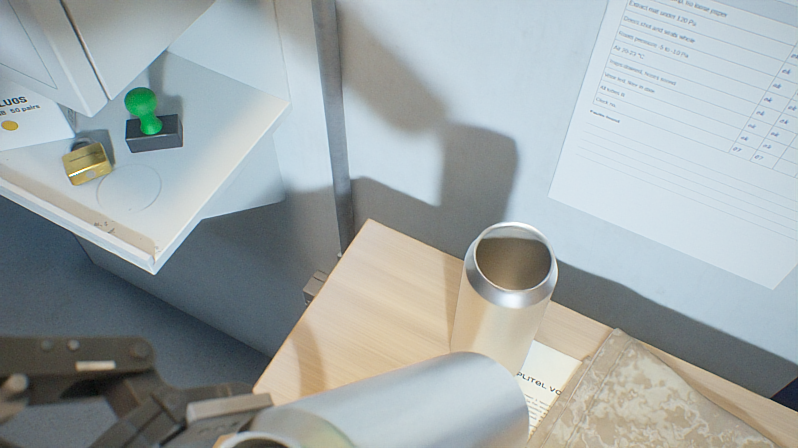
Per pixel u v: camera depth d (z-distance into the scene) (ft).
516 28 1.740
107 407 4.879
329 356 2.032
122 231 2.147
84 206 2.198
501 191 2.270
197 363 5.066
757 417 1.945
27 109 2.200
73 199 2.212
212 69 2.531
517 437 1.068
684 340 2.405
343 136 2.367
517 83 1.878
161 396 0.726
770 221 1.809
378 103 2.234
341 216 2.749
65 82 1.573
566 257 2.372
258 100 2.456
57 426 4.801
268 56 2.306
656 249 2.116
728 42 1.491
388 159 2.445
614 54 1.653
